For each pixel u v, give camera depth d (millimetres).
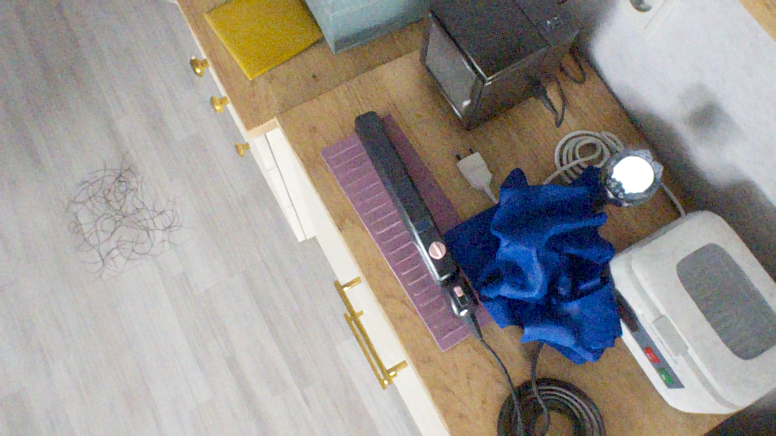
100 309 1458
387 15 814
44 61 1675
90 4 1740
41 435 1363
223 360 1428
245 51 838
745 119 609
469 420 643
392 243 702
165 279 1487
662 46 665
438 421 731
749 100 593
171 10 1743
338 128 751
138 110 1635
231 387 1408
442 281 662
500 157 745
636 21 672
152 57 1690
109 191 1556
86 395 1393
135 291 1475
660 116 723
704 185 710
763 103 580
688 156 712
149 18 1731
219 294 1478
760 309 612
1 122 1611
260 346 1441
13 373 1404
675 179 743
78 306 1459
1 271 1481
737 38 571
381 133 711
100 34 1709
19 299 1460
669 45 655
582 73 785
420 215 680
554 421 646
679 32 633
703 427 648
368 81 774
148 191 1560
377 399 1410
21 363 1412
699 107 658
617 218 724
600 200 660
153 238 1520
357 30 813
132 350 1429
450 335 669
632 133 762
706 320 572
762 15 356
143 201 1550
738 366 558
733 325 630
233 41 843
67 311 1454
